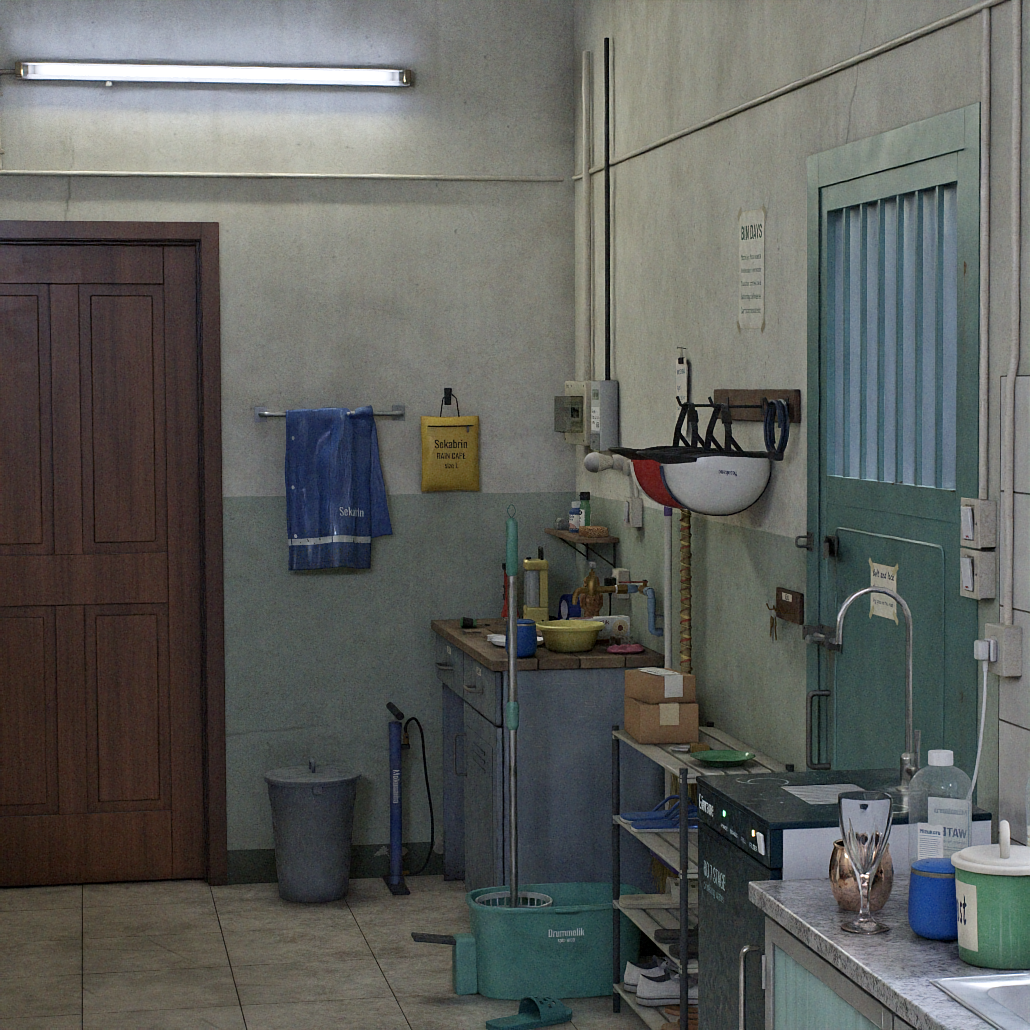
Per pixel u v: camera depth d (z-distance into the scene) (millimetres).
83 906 6959
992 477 4001
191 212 7115
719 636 5743
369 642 7294
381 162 7217
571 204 7338
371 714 7308
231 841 7246
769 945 3374
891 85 4465
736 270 5541
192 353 7221
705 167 5799
